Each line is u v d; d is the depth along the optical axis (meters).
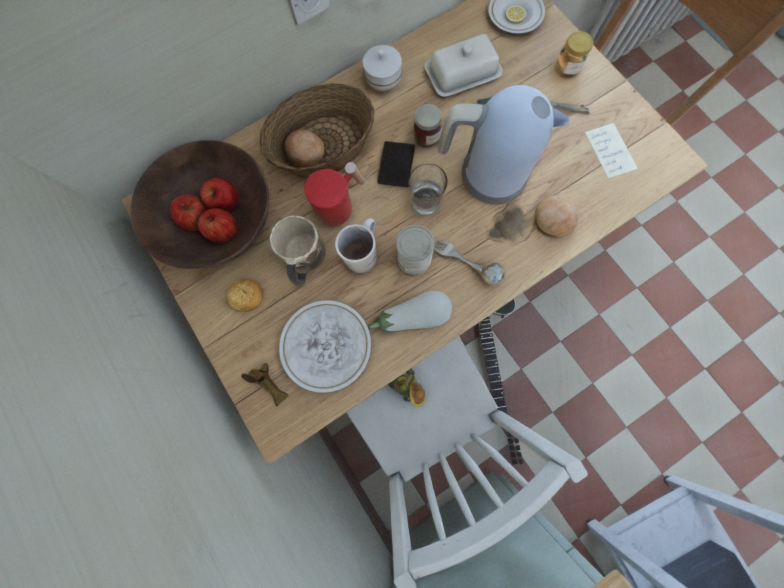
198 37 0.732
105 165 0.845
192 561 0.528
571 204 0.844
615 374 1.529
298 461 1.084
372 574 1.077
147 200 0.848
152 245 0.818
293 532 0.822
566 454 0.682
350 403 0.805
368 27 0.937
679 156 0.905
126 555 0.446
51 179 0.795
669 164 0.901
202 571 0.534
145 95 0.767
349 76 0.974
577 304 1.592
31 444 0.423
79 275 0.685
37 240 0.639
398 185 0.905
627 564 1.257
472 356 1.558
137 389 0.641
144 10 0.647
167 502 0.552
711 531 1.271
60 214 0.747
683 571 1.194
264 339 0.838
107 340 0.647
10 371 0.453
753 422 1.478
